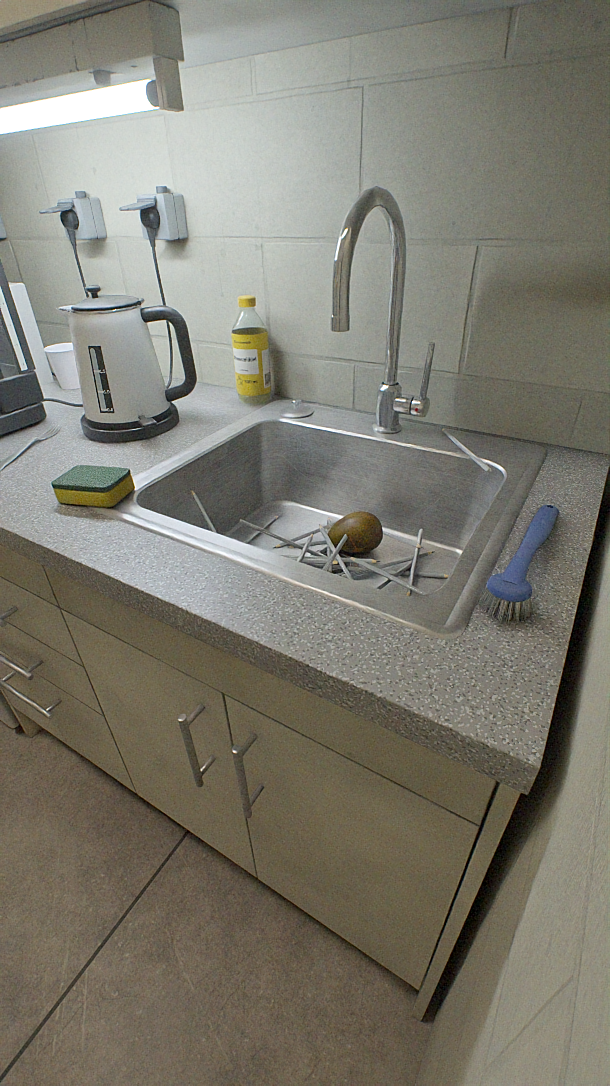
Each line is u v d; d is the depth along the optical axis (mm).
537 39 605
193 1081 860
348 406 1003
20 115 719
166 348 1179
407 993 950
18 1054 892
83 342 818
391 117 722
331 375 987
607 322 712
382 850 647
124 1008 942
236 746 635
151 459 826
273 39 696
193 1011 937
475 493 817
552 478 735
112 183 1026
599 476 736
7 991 966
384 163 757
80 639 829
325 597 529
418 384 904
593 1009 168
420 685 431
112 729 985
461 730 394
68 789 1304
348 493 950
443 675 439
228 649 514
